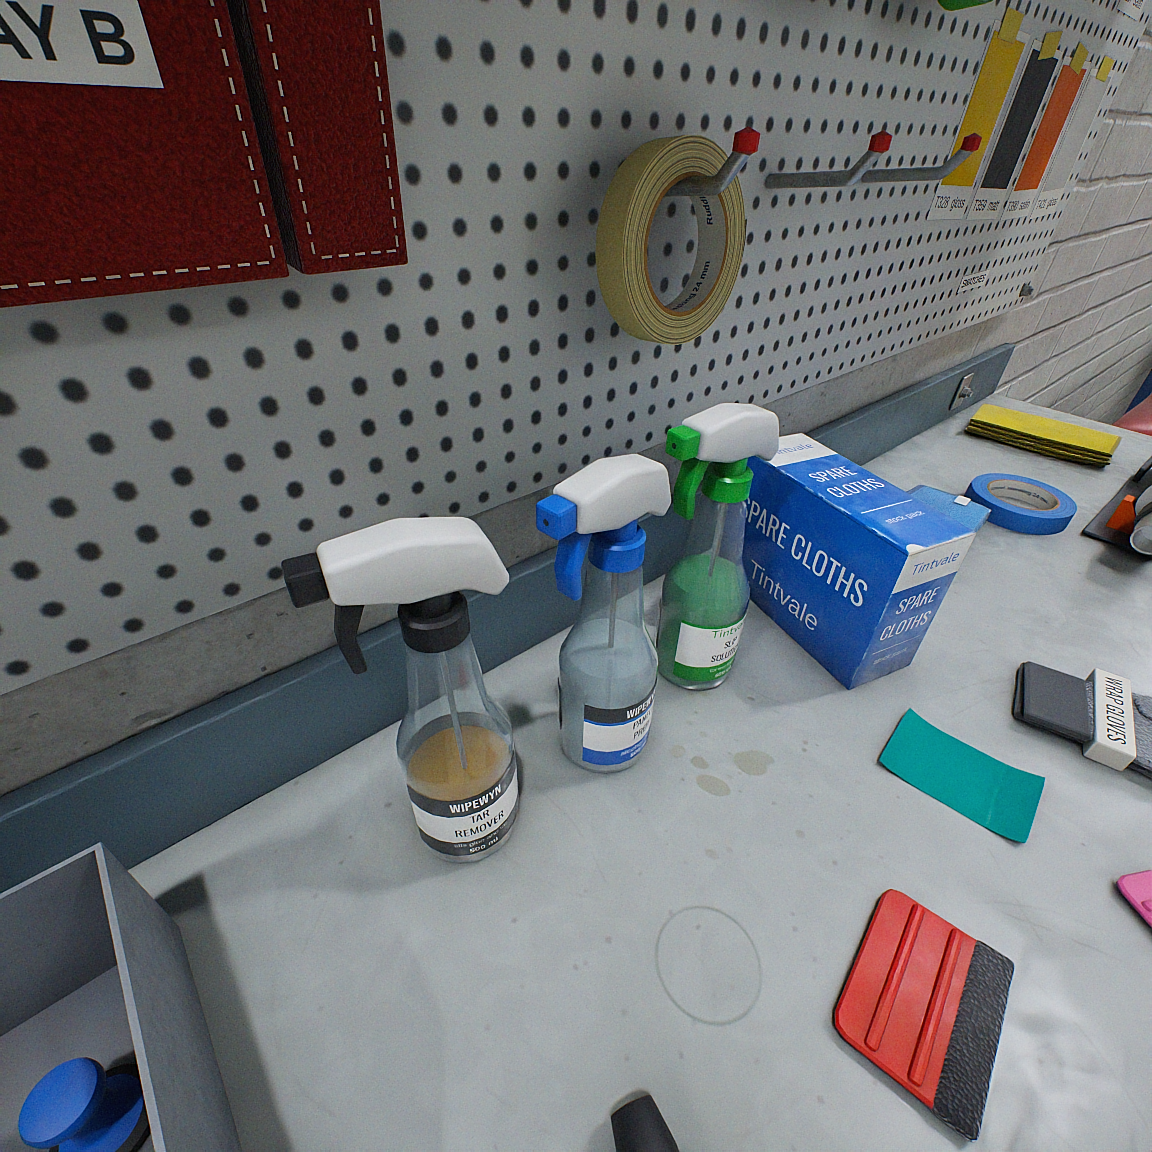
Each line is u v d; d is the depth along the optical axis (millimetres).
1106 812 430
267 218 225
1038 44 634
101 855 292
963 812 428
